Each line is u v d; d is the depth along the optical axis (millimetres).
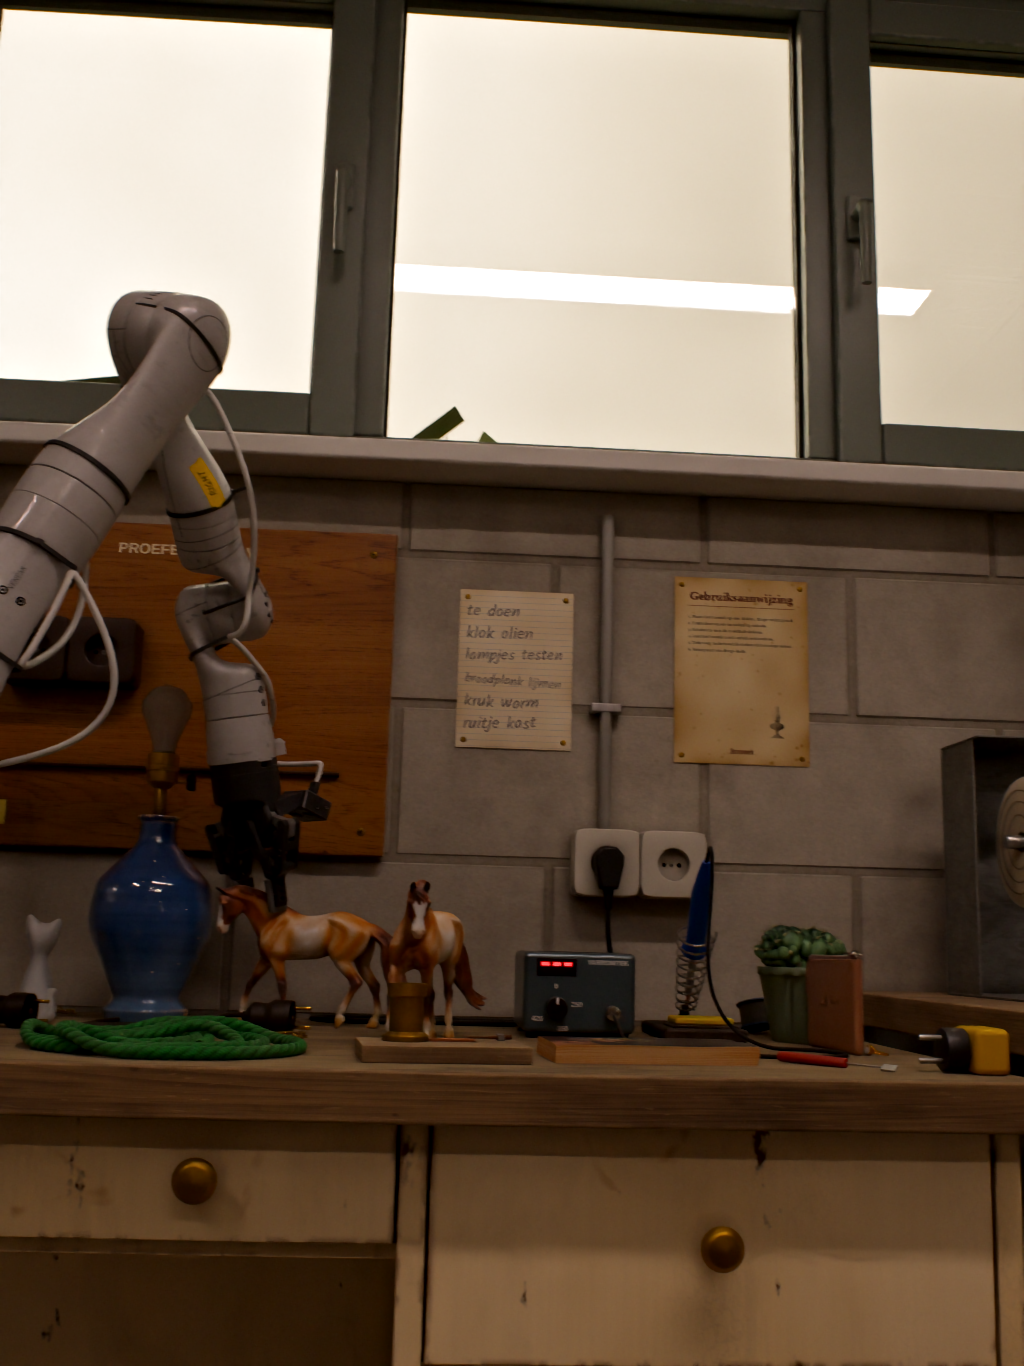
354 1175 1053
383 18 1987
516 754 1751
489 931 1707
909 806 1773
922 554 1839
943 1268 1069
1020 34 2030
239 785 1480
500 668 1769
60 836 1670
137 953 1489
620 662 1783
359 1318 1578
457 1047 1102
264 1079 1022
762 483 1778
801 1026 1445
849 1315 1058
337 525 1791
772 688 1788
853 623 1816
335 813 1698
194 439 1417
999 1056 1113
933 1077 1086
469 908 1710
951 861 1632
